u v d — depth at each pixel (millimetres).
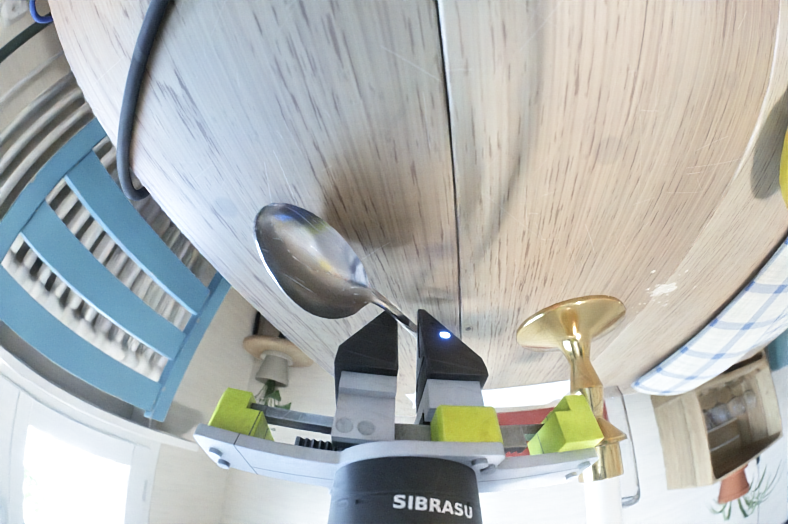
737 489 412
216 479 943
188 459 837
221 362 1150
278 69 74
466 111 85
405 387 328
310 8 61
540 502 814
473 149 95
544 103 80
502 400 378
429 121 88
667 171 92
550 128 86
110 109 74
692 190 96
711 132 74
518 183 105
